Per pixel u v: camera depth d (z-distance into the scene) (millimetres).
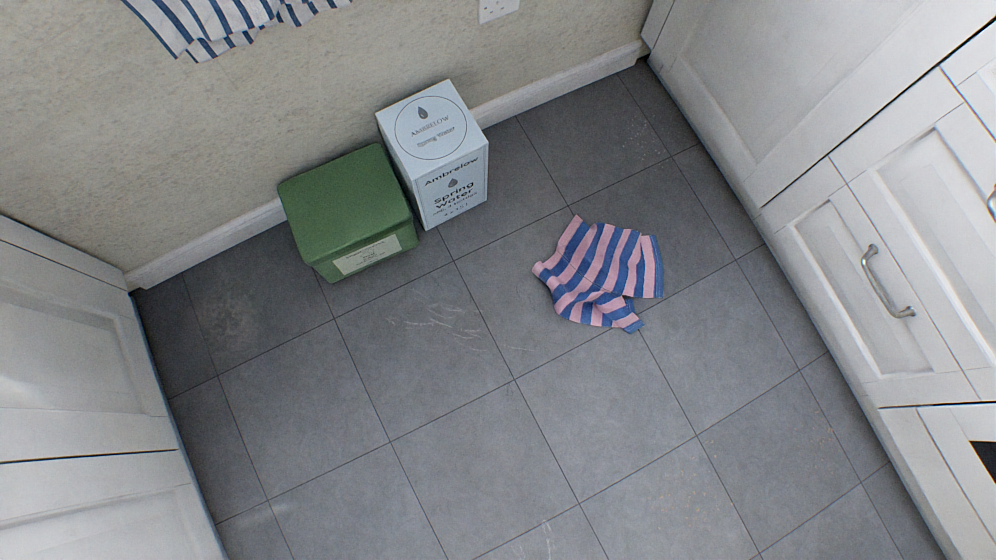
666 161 1432
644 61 1515
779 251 1344
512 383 1274
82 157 841
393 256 1348
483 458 1228
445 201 1263
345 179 1184
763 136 1116
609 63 1436
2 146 734
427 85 1174
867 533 1188
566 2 1129
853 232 984
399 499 1199
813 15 849
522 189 1402
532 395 1268
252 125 1006
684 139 1451
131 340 1081
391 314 1311
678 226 1385
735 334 1314
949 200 762
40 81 678
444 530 1183
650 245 1367
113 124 818
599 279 1335
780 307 1334
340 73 1002
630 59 1469
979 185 706
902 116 777
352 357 1281
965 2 619
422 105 1123
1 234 807
